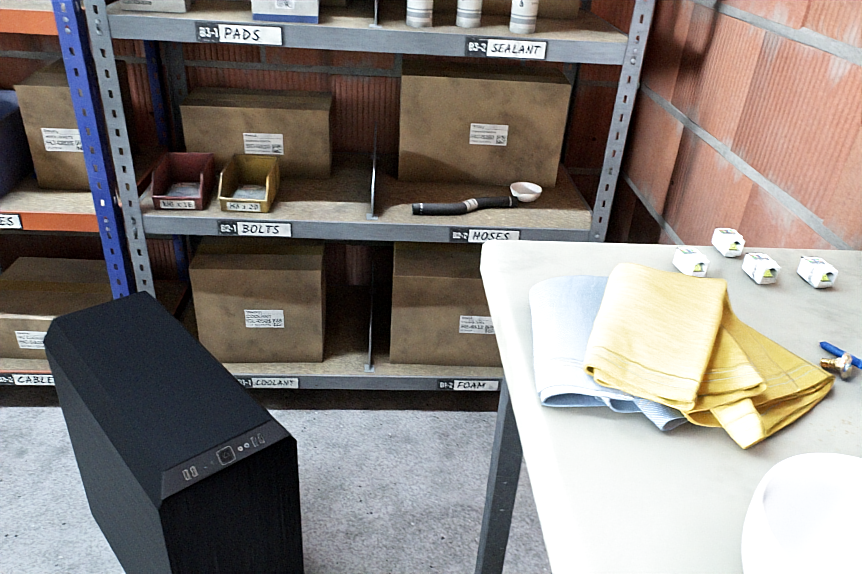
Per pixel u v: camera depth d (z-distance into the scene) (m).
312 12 1.264
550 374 0.454
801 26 1.131
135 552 1.120
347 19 1.337
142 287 1.508
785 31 1.171
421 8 1.292
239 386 1.046
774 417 0.444
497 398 1.829
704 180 1.452
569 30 1.391
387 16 1.398
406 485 1.543
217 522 0.963
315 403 1.765
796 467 0.330
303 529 1.420
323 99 1.660
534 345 0.489
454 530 1.443
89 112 1.306
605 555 0.352
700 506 0.384
